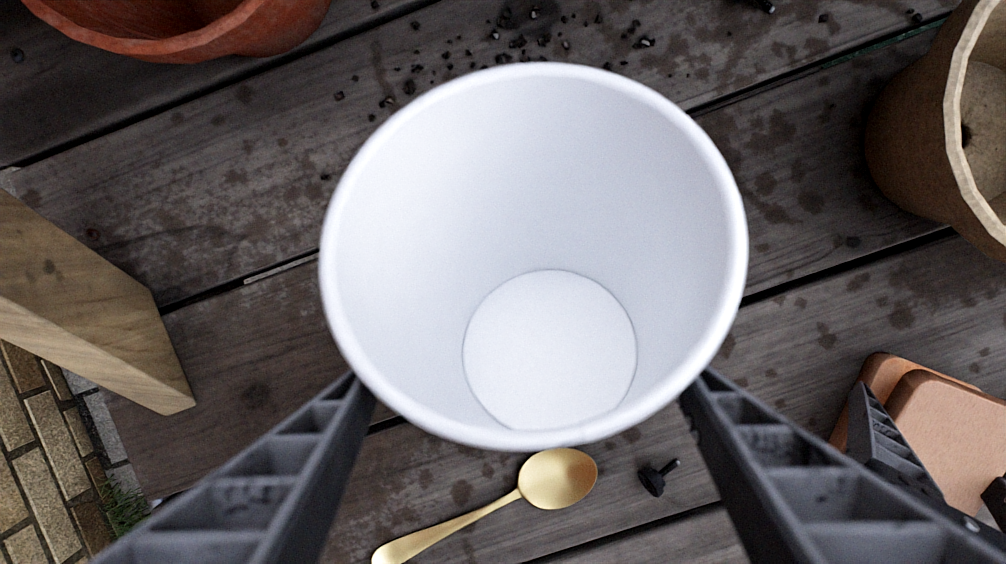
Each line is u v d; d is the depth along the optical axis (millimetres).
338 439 118
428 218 178
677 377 119
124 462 1347
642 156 158
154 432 367
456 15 335
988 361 338
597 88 150
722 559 356
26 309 271
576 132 165
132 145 351
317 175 347
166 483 370
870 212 333
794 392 345
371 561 368
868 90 327
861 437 279
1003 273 333
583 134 165
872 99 328
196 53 249
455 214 185
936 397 297
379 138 150
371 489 364
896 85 302
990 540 222
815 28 326
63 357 300
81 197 356
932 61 239
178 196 353
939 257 334
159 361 343
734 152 334
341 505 365
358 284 149
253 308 357
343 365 357
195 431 365
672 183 154
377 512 365
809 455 109
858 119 329
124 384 330
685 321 152
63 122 352
